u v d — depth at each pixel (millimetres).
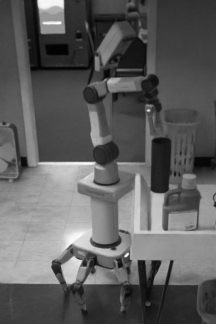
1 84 5300
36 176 5529
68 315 3651
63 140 6362
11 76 5255
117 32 2942
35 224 4698
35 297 3823
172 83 5236
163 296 2950
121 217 4780
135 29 7154
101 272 4071
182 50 5071
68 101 7621
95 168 3297
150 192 3270
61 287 3919
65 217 4795
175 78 5210
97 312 3673
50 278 4015
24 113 5431
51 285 3941
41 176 5527
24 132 5552
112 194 3265
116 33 2947
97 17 8959
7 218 4795
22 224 4701
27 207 4964
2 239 4495
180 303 3742
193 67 5149
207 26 4951
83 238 3648
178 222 2818
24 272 4086
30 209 4931
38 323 3585
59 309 3706
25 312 3684
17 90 5326
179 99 5316
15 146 5247
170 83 5237
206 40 5016
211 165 5582
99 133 3183
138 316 3631
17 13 4937
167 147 3105
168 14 4909
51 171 5627
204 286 3484
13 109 5428
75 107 7391
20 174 5576
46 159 5895
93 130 3202
